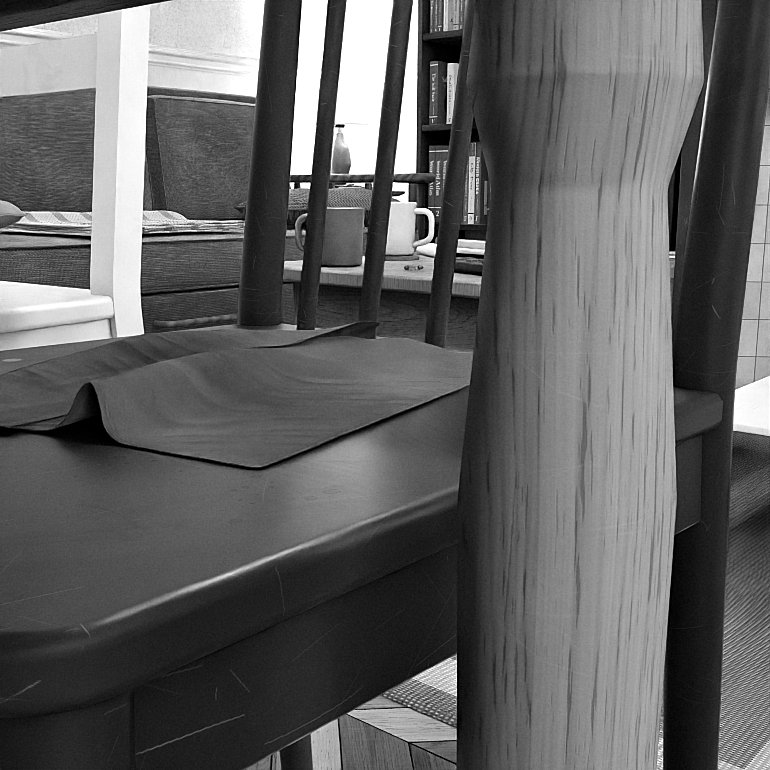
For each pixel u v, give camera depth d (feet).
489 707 0.850
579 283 0.764
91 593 0.854
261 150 2.497
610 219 0.759
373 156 13.466
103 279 3.185
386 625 1.161
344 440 1.380
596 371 0.770
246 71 12.213
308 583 0.969
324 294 5.445
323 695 1.095
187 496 1.125
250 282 2.525
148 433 1.392
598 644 0.805
